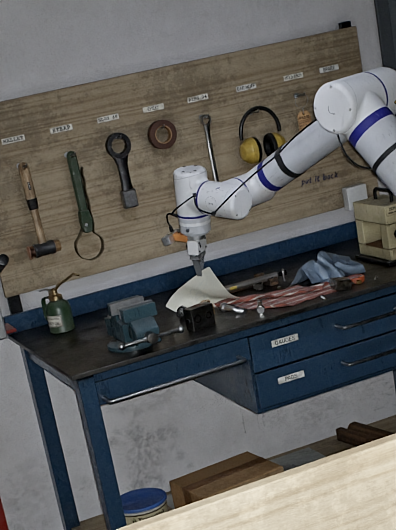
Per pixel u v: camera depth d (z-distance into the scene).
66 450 4.326
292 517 1.090
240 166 4.298
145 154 4.151
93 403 3.599
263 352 3.792
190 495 3.952
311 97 4.348
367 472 1.111
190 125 4.192
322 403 4.700
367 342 3.933
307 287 3.948
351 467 1.103
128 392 3.640
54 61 4.010
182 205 3.779
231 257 4.365
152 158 4.164
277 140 4.234
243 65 4.220
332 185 4.457
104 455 3.649
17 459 4.261
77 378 3.524
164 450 4.478
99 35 4.049
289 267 4.297
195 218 3.786
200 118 4.169
